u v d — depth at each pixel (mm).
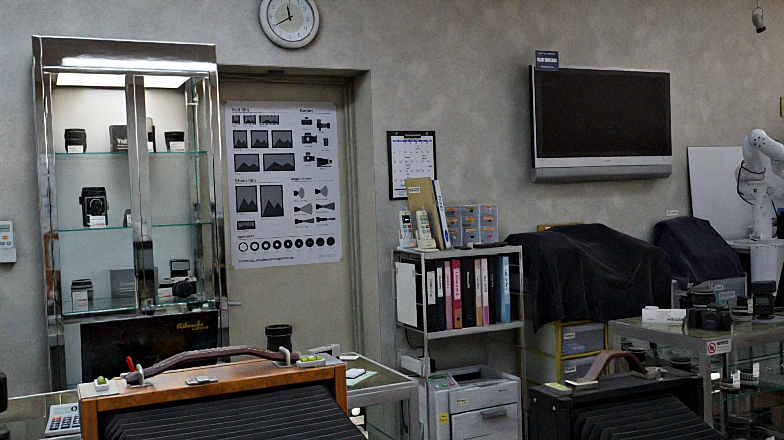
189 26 3130
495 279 3477
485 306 3374
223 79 3419
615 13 4090
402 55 3550
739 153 4500
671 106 4274
